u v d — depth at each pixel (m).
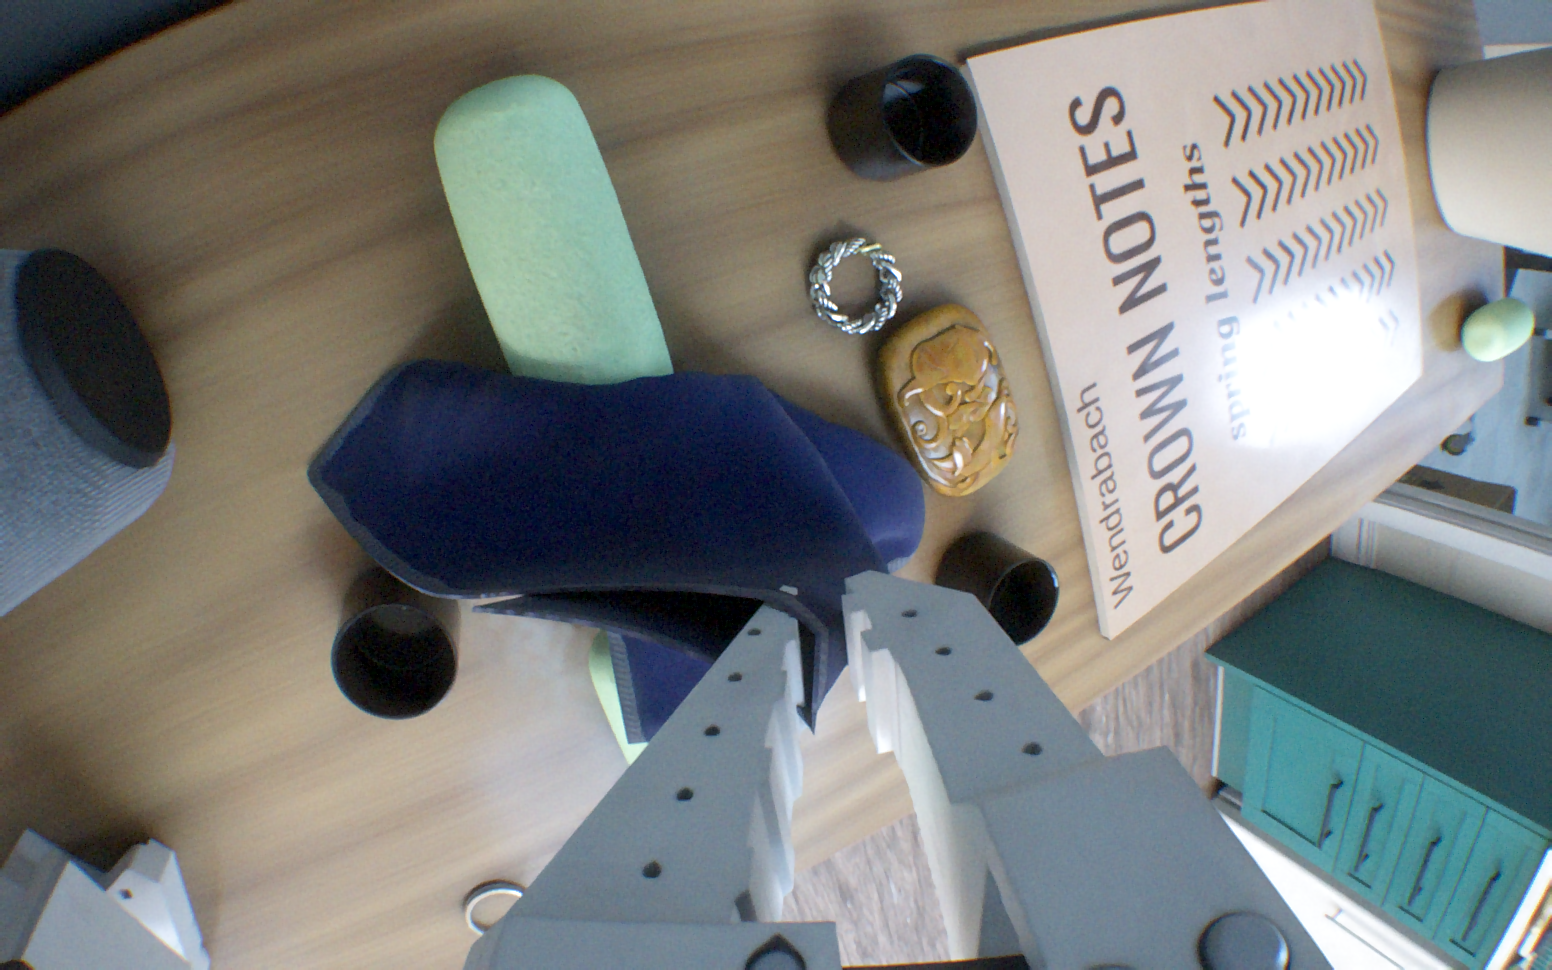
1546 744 0.992
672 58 0.167
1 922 0.128
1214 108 0.230
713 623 0.132
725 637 0.125
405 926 0.200
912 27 0.187
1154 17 0.216
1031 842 0.051
